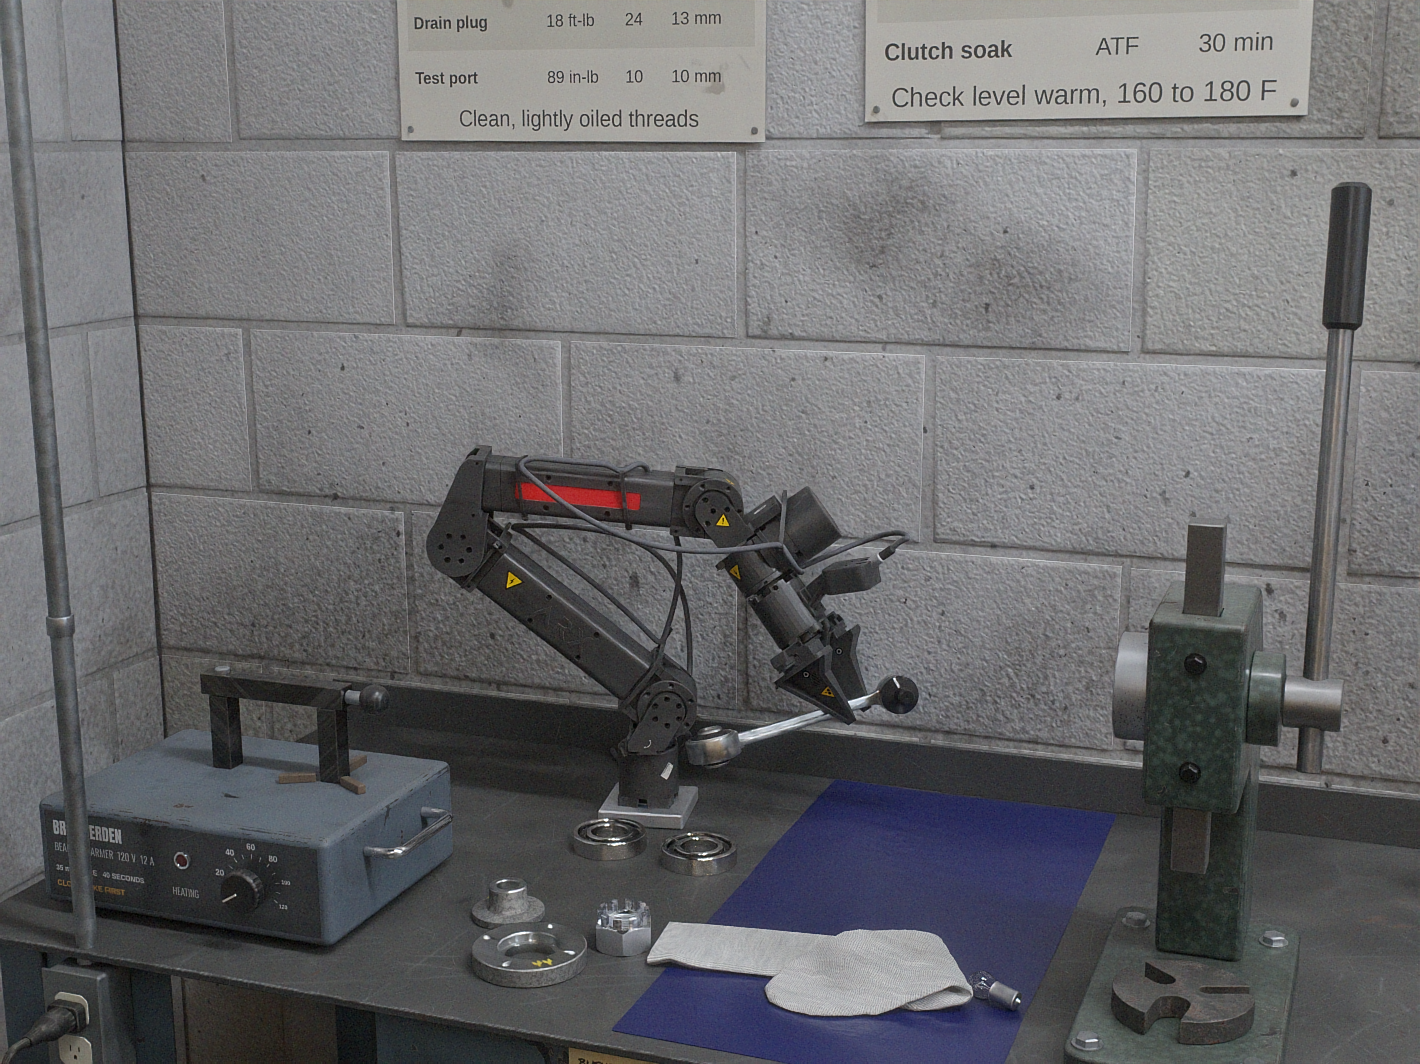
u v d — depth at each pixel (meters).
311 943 1.603
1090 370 1.835
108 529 2.200
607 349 2.013
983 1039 1.435
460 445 2.101
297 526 2.199
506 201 2.020
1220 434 1.803
